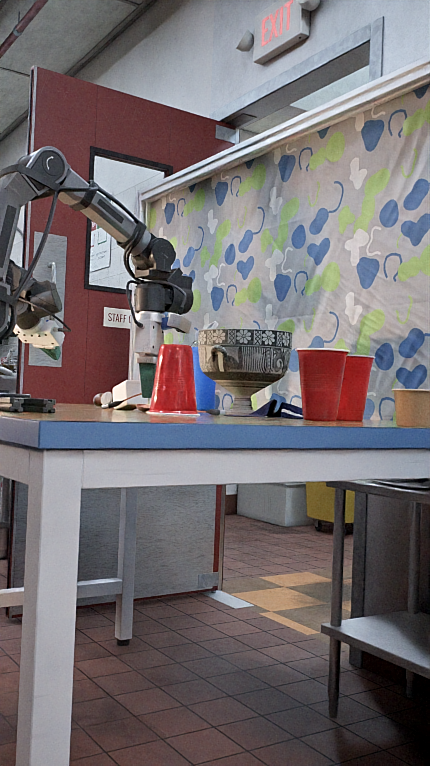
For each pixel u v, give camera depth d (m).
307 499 5.109
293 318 1.942
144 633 2.721
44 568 0.794
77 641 2.604
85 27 4.247
